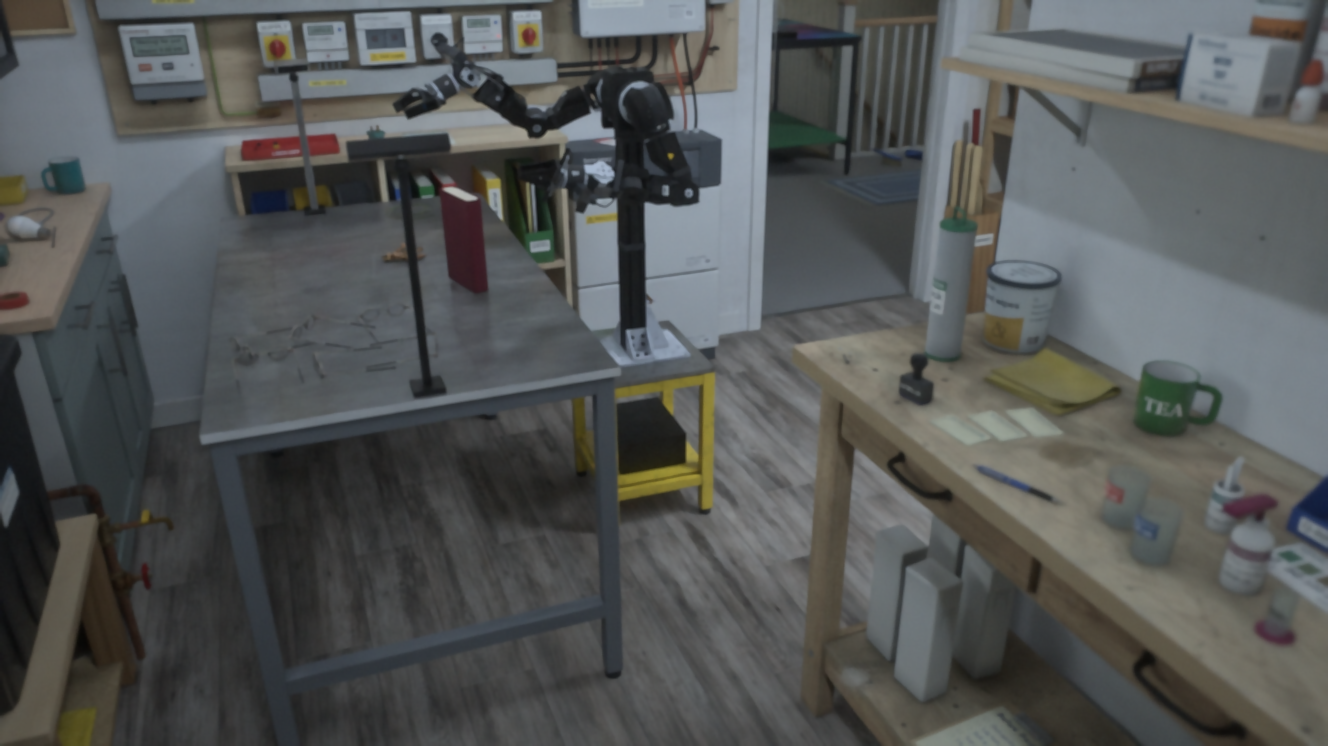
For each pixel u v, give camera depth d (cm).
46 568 186.9
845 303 440.9
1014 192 192.4
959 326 175.9
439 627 244.0
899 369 175.6
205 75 301.3
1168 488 139.3
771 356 390.0
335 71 310.2
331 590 257.5
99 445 243.1
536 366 194.6
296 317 218.8
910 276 448.4
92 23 285.4
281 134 317.4
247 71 305.2
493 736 211.8
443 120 334.5
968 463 145.8
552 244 338.6
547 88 341.7
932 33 791.5
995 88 407.2
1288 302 143.0
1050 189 183.3
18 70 284.6
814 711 215.6
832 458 189.2
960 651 199.8
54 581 193.1
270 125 315.1
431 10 318.0
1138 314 168.9
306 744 210.0
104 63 290.4
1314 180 136.5
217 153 312.6
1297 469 143.8
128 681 226.2
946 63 168.0
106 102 295.9
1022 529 132.0
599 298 358.4
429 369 183.5
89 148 298.9
